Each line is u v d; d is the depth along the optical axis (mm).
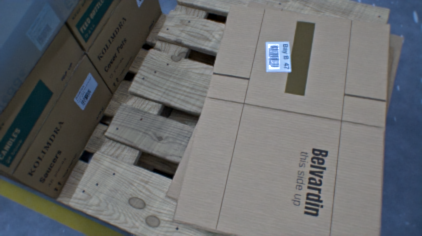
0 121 862
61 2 932
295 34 958
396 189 1239
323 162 808
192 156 843
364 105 856
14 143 928
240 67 932
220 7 1087
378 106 852
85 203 875
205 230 823
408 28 1502
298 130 845
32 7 857
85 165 1227
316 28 960
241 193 797
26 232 1297
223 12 1084
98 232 1272
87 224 1288
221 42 970
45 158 1064
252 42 960
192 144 884
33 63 909
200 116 890
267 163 820
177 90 982
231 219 776
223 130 863
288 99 881
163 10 1665
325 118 856
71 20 988
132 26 1290
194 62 1015
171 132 931
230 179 812
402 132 1320
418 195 1224
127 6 1219
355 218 753
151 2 1361
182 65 1014
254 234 759
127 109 972
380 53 910
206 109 891
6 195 1362
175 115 1088
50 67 972
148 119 953
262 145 838
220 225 773
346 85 882
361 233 740
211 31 1053
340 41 936
